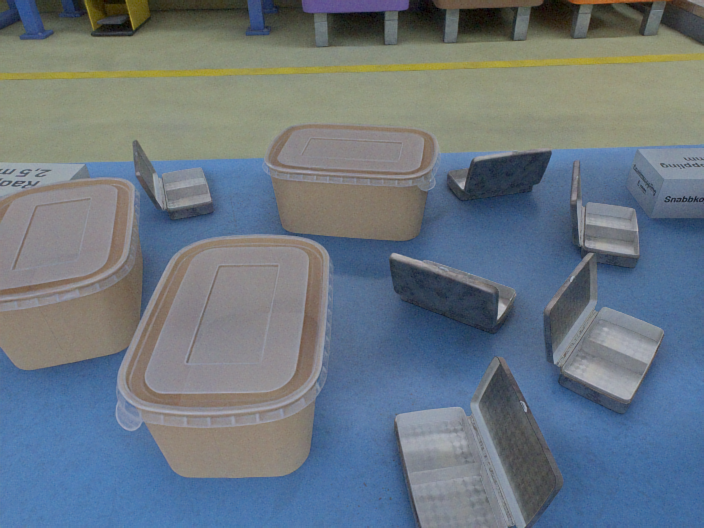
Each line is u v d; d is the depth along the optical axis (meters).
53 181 0.554
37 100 1.416
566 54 1.634
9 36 1.924
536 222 0.576
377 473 0.347
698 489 0.335
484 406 0.360
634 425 0.372
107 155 1.148
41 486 0.346
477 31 1.866
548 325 0.379
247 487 0.341
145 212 0.610
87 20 2.099
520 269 0.512
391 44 1.761
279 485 0.342
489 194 0.616
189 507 0.332
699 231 0.555
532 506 0.299
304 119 1.284
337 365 0.420
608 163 0.679
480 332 0.446
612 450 0.357
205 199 0.626
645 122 1.221
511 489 0.320
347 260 0.529
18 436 0.376
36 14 1.879
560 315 0.404
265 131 1.233
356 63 1.617
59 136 1.231
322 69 1.577
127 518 0.328
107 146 1.184
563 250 0.535
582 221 0.553
